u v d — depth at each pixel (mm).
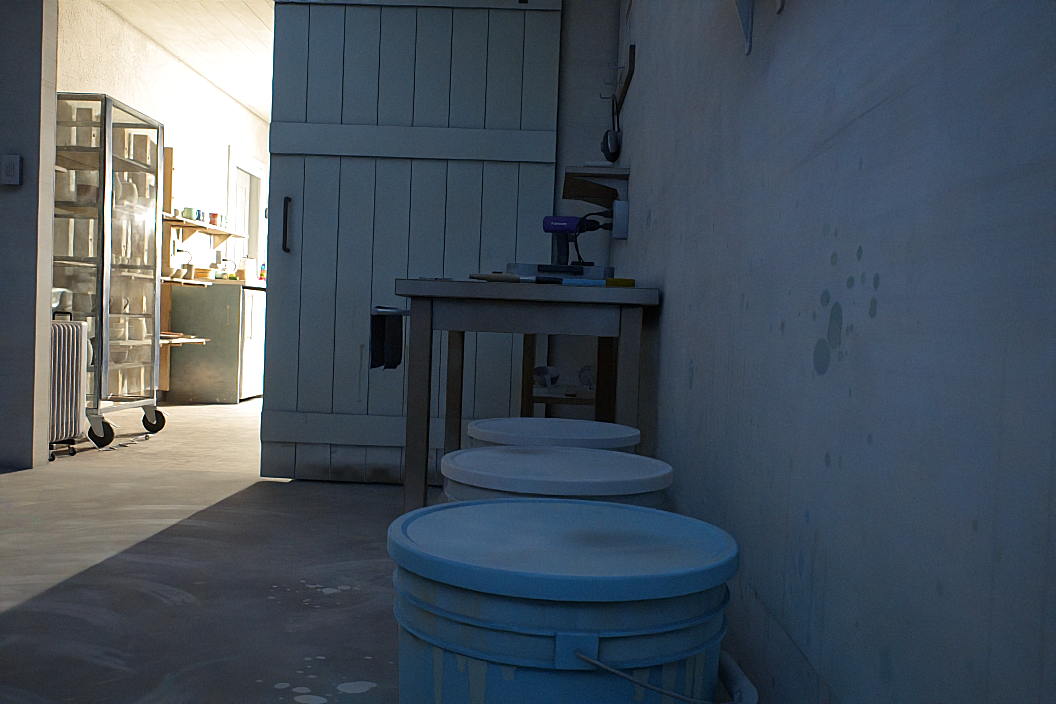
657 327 2028
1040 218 462
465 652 715
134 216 4823
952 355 556
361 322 3708
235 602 2151
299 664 1785
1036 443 458
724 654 878
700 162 1530
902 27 657
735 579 1134
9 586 2206
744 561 1089
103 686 1645
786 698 887
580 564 729
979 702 505
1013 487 478
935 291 584
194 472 3861
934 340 582
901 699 612
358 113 3684
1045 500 447
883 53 694
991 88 520
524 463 1245
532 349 2915
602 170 2902
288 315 3716
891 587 636
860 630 694
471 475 1154
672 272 1819
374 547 2717
